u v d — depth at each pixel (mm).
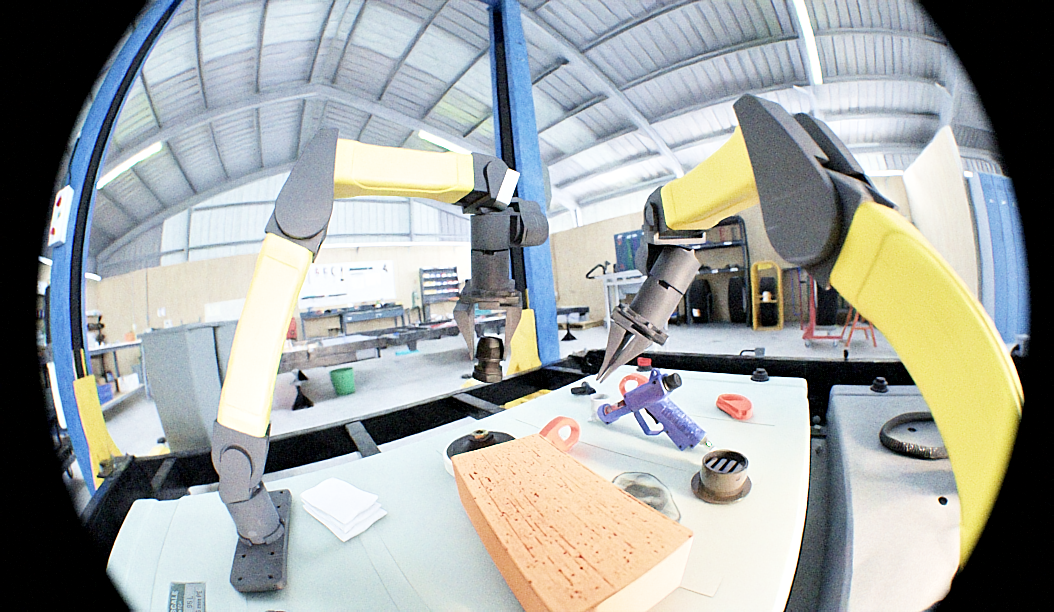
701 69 2888
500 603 181
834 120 2515
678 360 873
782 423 388
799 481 243
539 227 454
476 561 234
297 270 242
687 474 336
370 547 237
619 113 4243
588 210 7480
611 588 137
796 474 257
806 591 133
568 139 5192
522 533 202
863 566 80
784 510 210
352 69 3195
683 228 332
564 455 323
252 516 180
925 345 55
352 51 2827
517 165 1974
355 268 6324
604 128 4725
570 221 7950
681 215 306
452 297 8192
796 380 541
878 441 215
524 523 214
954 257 947
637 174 5986
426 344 6364
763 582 138
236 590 104
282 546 188
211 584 90
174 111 1366
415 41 2873
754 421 423
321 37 2283
